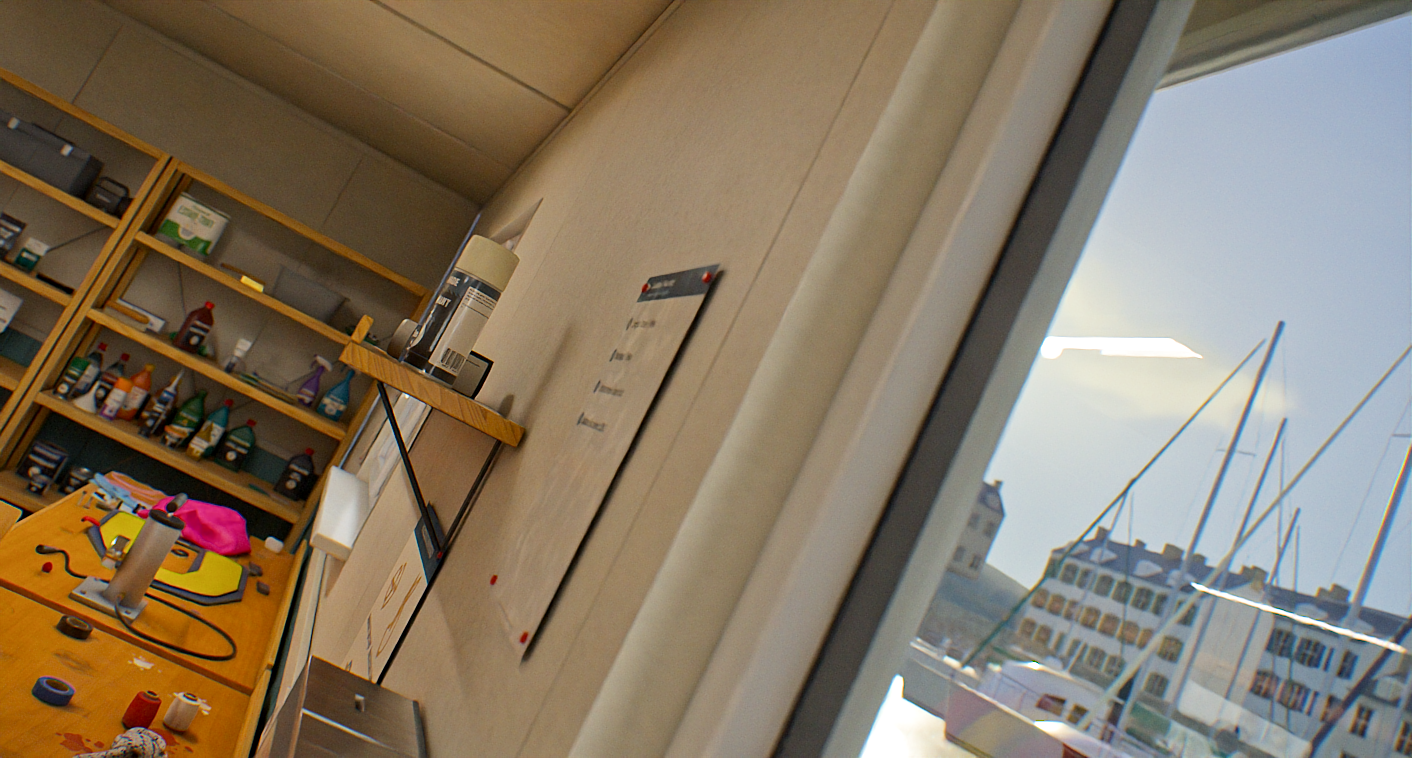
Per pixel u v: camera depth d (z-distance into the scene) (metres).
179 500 2.498
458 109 3.808
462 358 1.336
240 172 5.256
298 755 0.727
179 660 2.368
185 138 5.213
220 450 4.976
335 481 3.265
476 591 1.018
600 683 0.603
